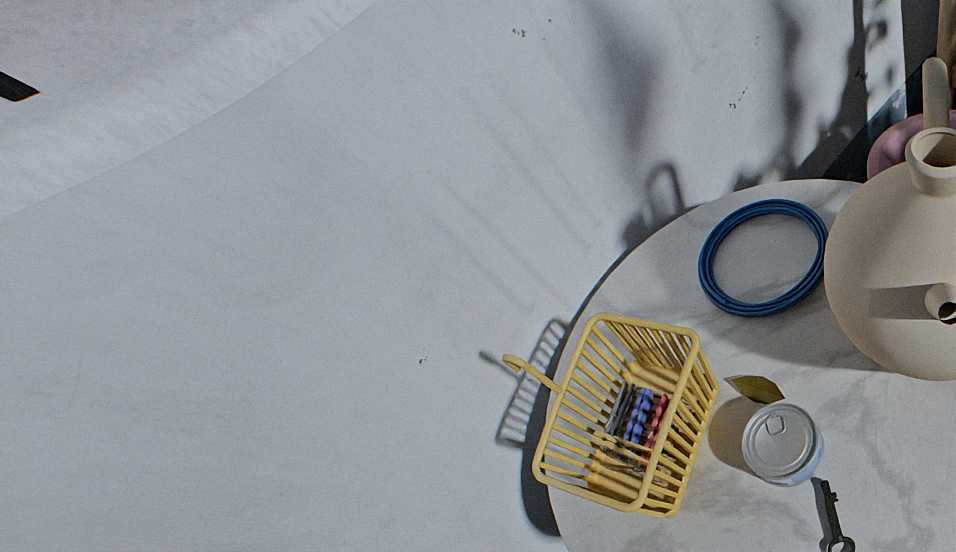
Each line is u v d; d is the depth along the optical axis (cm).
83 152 27.6
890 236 43.1
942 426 61.4
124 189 28.5
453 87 37.2
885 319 46.4
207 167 29.7
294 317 35.0
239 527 37.9
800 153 97.6
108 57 28.5
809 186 69.6
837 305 49.4
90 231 28.4
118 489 32.9
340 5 31.1
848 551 58.6
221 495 36.2
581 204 59.8
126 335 30.3
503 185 47.3
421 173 38.4
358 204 35.4
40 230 27.7
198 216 30.2
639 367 63.9
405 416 48.1
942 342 46.8
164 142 28.6
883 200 43.1
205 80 28.9
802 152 98.0
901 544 58.6
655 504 52.9
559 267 62.0
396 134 35.4
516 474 70.8
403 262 40.7
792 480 58.4
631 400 58.9
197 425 33.7
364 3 31.6
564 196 56.5
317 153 32.5
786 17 70.6
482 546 68.5
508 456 67.8
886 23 94.4
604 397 59.6
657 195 71.7
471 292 50.5
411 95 35.1
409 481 51.7
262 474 37.5
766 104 80.8
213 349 32.7
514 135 45.0
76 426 30.8
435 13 34.3
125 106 27.9
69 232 28.1
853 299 47.2
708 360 64.2
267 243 32.4
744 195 69.7
